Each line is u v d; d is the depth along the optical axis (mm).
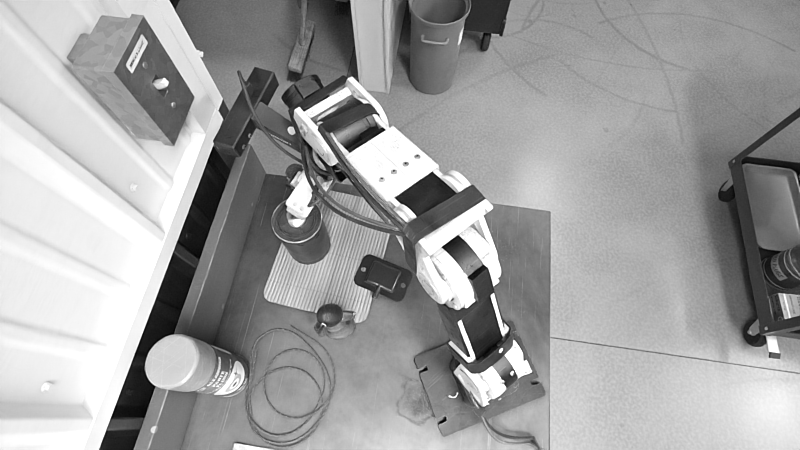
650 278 1718
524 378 696
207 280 668
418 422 677
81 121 437
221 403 684
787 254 1480
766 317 1487
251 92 558
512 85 2098
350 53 2166
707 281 1716
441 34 1736
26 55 370
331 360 709
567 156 1941
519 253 791
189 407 665
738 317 1660
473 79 2110
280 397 688
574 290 1694
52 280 428
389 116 2015
